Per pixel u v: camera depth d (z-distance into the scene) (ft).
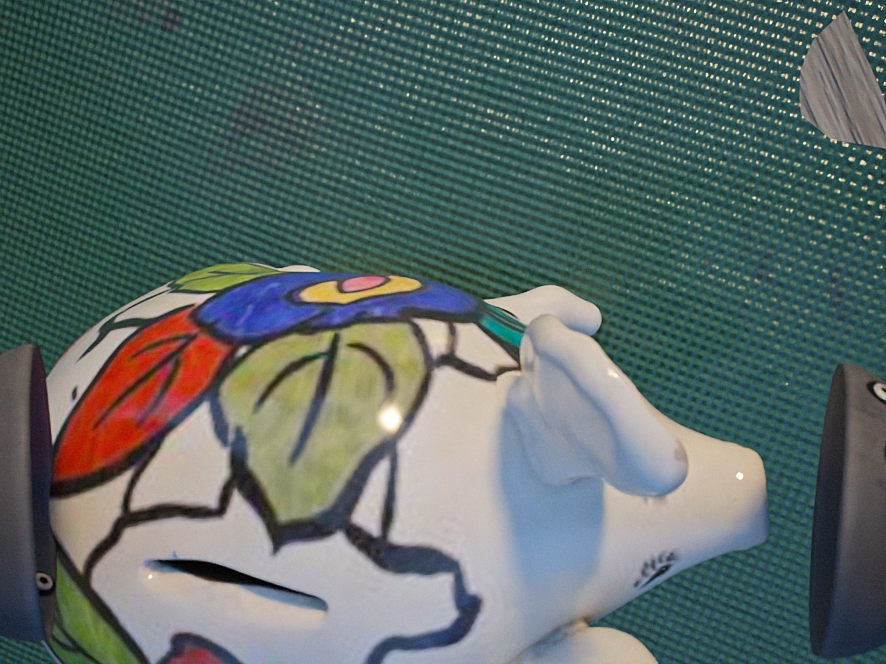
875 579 0.256
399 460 0.332
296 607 0.331
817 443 0.596
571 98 0.601
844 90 0.557
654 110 0.588
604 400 0.265
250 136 0.670
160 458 0.348
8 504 0.252
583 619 0.381
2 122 0.726
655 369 0.617
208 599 0.337
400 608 0.323
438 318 0.399
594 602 0.372
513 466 0.351
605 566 0.360
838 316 0.579
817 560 0.360
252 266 0.531
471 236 0.636
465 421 0.352
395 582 0.322
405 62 0.628
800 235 0.577
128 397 0.370
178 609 0.338
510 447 0.355
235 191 0.681
